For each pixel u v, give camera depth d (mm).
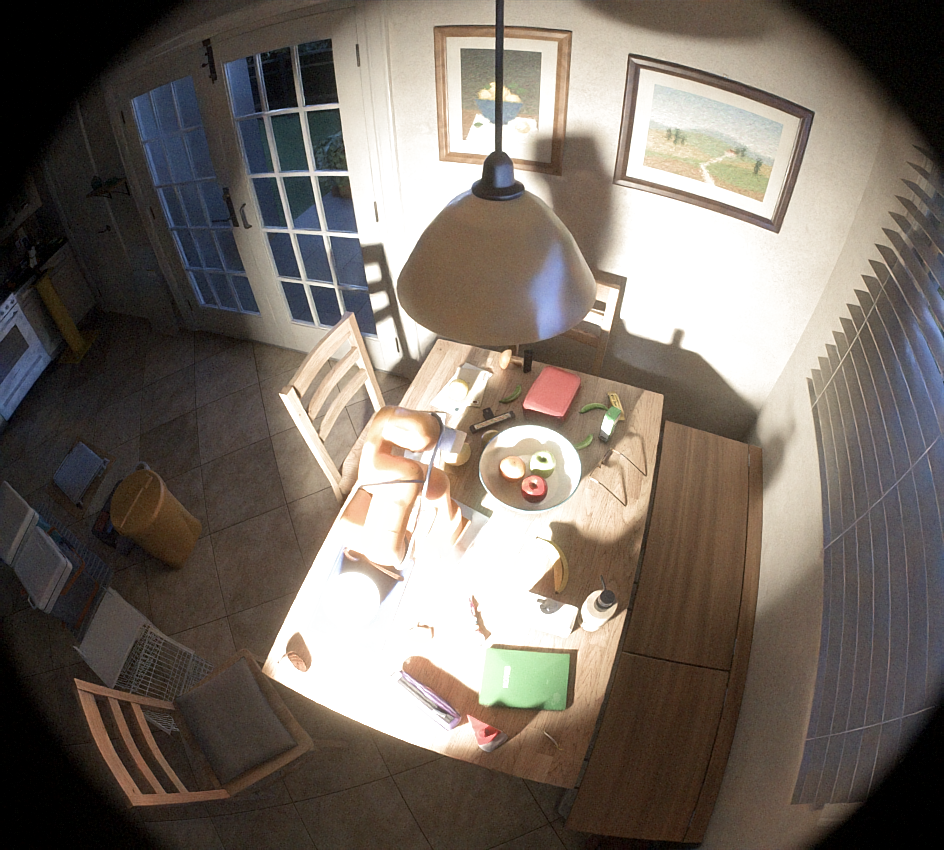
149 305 2888
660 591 1499
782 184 1188
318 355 1511
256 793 1218
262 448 2417
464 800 1425
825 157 1038
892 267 763
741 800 896
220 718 1120
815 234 1270
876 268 871
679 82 1072
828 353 1143
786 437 1606
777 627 1220
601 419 1559
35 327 2630
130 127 1681
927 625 491
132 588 1877
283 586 1963
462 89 1326
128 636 1506
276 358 2831
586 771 1144
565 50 1103
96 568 1910
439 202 1753
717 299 1665
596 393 1626
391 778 1474
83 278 3051
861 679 601
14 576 1776
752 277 1525
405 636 1142
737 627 1398
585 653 1111
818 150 1033
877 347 845
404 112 1459
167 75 1398
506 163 535
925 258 626
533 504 1361
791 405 1615
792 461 1499
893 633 553
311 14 1160
